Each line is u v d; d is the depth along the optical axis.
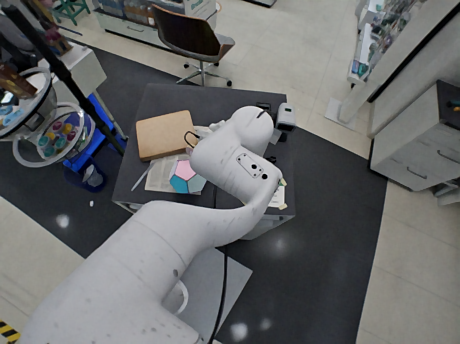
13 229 1.535
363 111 2.364
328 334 1.376
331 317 1.429
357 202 1.860
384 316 1.442
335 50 2.857
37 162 1.813
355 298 1.494
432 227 1.786
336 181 1.941
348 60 2.780
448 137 1.276
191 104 0.967
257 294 1.488
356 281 1.553
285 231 1.714
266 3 3.153
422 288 1.544
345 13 3.432
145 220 0.204
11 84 0.644
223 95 1.002
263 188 0.287
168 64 2.474
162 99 0.971
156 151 0.813
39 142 0.839
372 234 1.732
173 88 1.004
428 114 1.356
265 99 1.009
